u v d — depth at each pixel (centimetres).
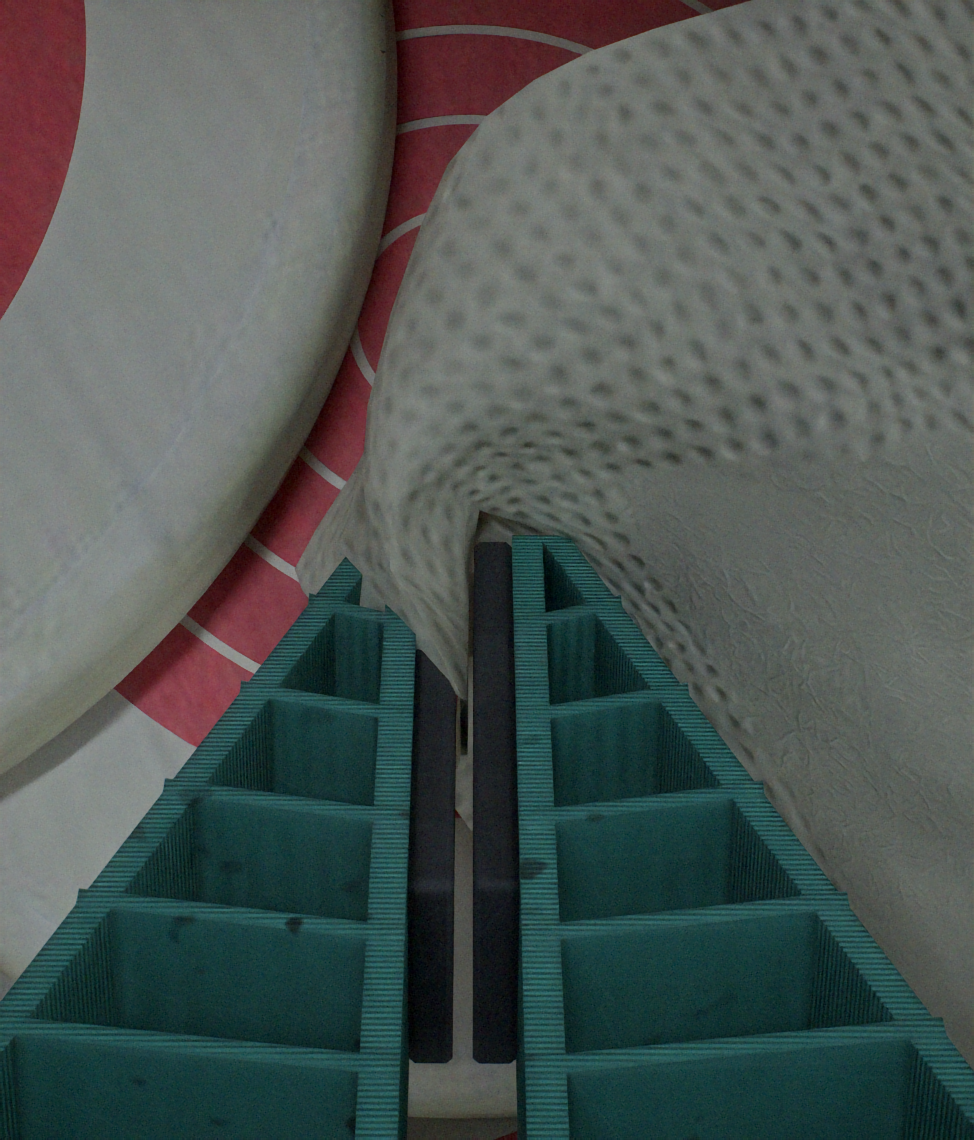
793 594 14.8
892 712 14.7
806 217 13.6
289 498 18.6
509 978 13.1
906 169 13.2
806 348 14.0
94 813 18.1
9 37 18.1
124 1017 12.8
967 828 14.8
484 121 14.6
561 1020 11.8
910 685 14.6
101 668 17.2
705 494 14.8
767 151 13.6
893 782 15.0
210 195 17.5
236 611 18.4
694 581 15.2
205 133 17.6
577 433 14.9
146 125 17.7
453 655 14.5
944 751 14.6
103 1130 11.8
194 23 17.9
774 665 15.2
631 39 13.8
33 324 17.5
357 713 14.0
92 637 17.0
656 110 13.9
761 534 14.8
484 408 14.7
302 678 14.5
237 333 17.2
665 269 14.2
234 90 17.7
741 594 15.1
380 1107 11.3
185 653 18.4
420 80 19.4
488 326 14.6
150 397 17.2
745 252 13.9
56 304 17.5
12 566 17.0
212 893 13.5
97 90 17.9
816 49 13.2
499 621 14.9
